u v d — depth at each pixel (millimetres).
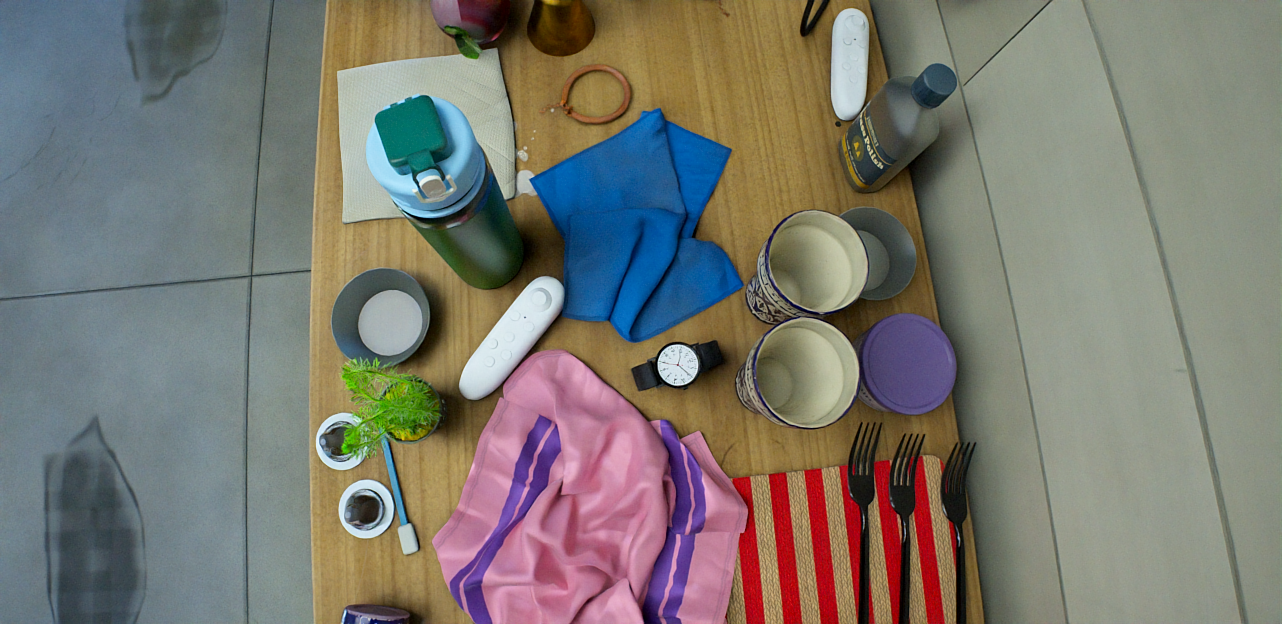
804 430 512
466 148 318
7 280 1417
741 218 549
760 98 574
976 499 520
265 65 1561
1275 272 259
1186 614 313
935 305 538
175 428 1358
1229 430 286
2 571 1275
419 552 482
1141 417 341
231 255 1448
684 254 524
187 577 1291
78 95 1528
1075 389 395
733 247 543
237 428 1363
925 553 489
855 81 556
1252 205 267
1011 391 465
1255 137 262
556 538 456
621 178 543
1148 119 320
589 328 524
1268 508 267
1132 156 335
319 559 478
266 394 1382
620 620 449
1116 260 353
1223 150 279
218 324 1412
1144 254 332
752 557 485
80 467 1329
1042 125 406
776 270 525
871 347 483
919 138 450
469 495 487
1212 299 292
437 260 533
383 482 493
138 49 1561
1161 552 330
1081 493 393
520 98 567
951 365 481
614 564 474
